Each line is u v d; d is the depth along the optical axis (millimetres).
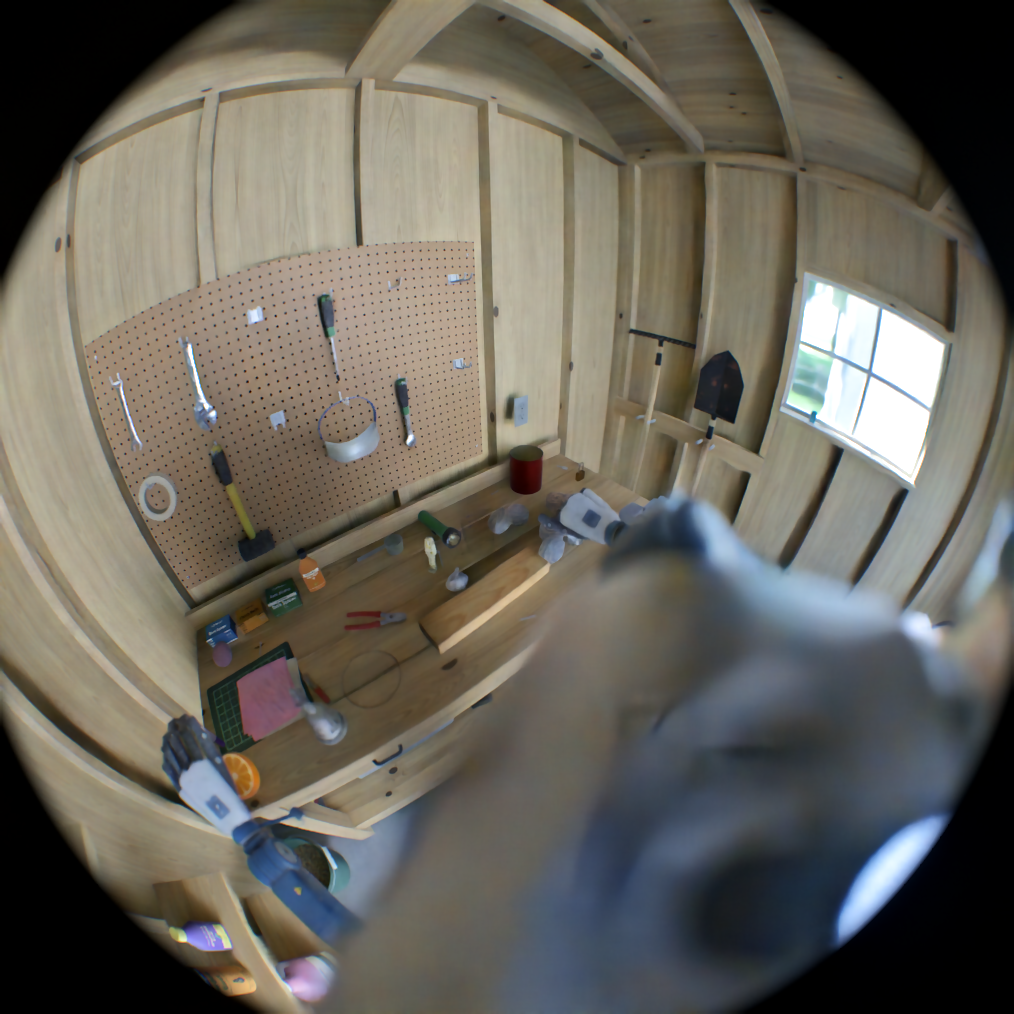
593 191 1048
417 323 836
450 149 664
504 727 100
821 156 351
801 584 109
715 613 99
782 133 372
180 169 249
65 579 338
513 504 1129
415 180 670
